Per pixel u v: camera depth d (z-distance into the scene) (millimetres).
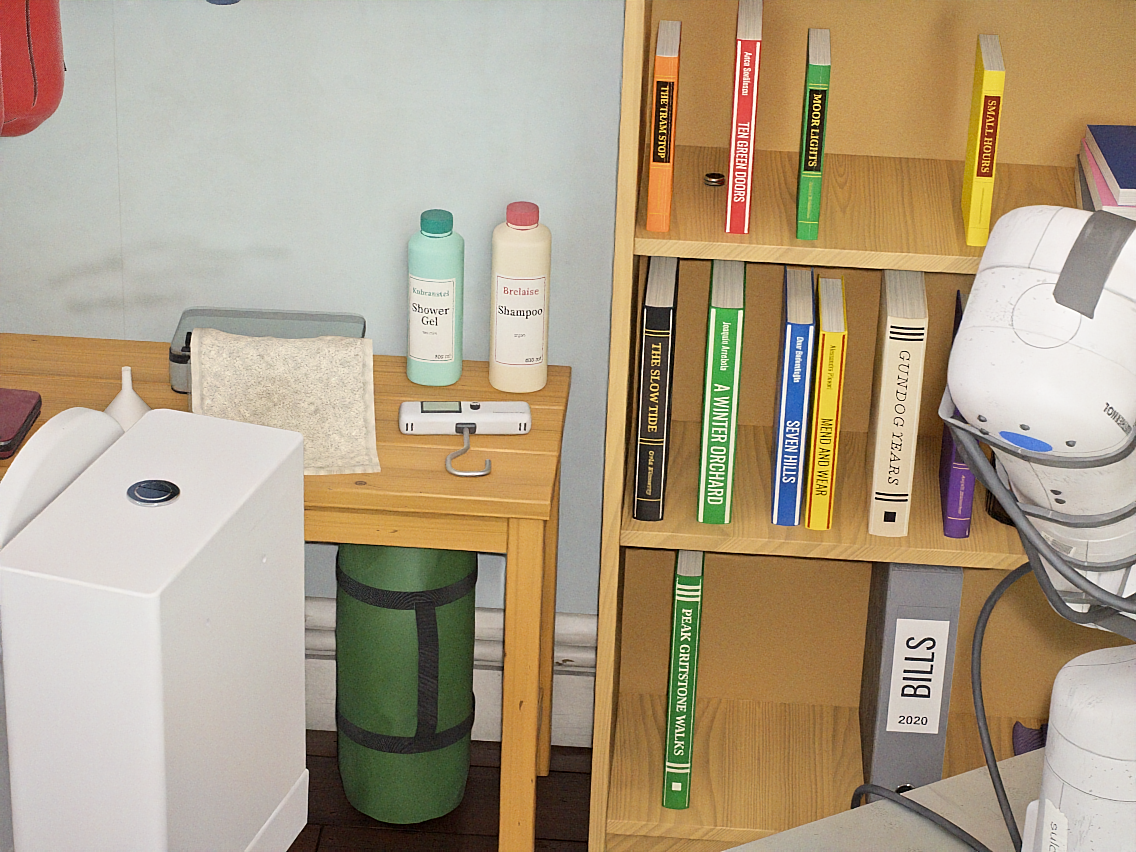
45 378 3085
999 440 1383
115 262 3184
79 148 3128
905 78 2997
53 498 2460
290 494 2554
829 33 2828
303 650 2654
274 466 2509
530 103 3073
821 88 2751
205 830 2489
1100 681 1781
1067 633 3268
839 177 2974
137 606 2306
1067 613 1593
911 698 3020
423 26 3043
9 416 2948
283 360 2911
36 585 2328
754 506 3007
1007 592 3251
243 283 3185
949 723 3302
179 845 2437
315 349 2917
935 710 3025
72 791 2408
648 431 2924
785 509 2962
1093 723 1766
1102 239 1333
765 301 3116
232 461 2513
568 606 3336
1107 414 1333
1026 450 1379
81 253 3182
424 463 2936
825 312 2921
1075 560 1595
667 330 2876
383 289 3177
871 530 2959
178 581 2339
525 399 3079
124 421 2970
